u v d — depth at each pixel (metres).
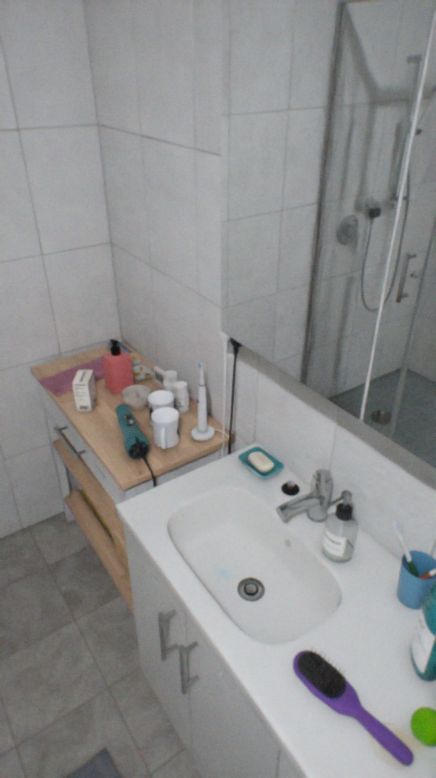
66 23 1.664
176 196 1.552
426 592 1.073
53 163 1.812
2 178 1.746
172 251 1.670
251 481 1.430
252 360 1.480
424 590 1.068
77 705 1.779
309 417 1.341
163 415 1.654
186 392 1.759
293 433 1.420
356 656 1.023
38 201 1.837
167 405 1.668
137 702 1.785
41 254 1.922
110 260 2.081
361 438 1.204
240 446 1.684
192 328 1.714
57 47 1.677
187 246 1.586
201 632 1.087
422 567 1.120
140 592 1.463
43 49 1.658
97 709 1.768
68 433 1.900
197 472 1.460
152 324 1.961
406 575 1.070
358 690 0.970
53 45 1.668
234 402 1.632
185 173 1.477
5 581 2.185
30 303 1.977
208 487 1.410
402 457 1.118
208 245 1.489
